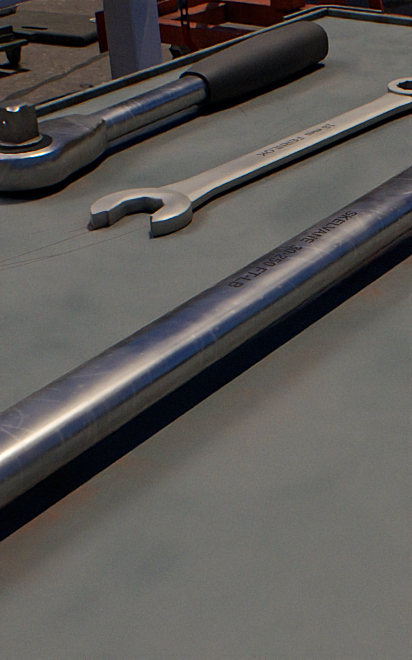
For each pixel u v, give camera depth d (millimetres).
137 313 421
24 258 464
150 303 428
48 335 407
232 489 326
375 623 278
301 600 285
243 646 271
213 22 3836
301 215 503
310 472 333
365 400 367
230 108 639
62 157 526
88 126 549
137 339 356
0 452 305
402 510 317
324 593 287
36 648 271
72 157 535
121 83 673
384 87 673
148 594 287
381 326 412
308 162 562
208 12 3804
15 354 395
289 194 525
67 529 310
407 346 399
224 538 306
